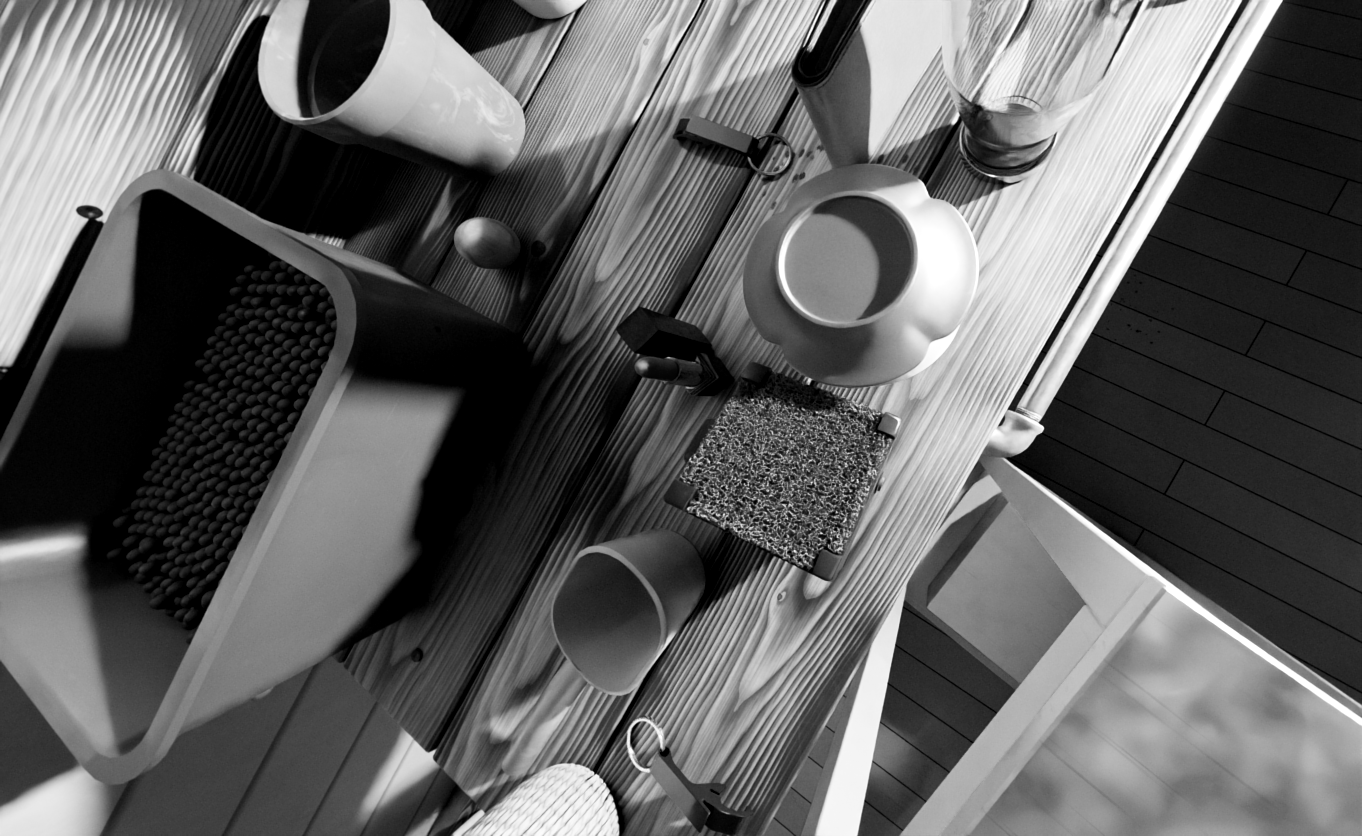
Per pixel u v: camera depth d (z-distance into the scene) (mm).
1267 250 966
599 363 300
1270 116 991
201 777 502
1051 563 772
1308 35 990
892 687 1044
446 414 265
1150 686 192
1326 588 886
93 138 256
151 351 275
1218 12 237
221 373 281
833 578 169
